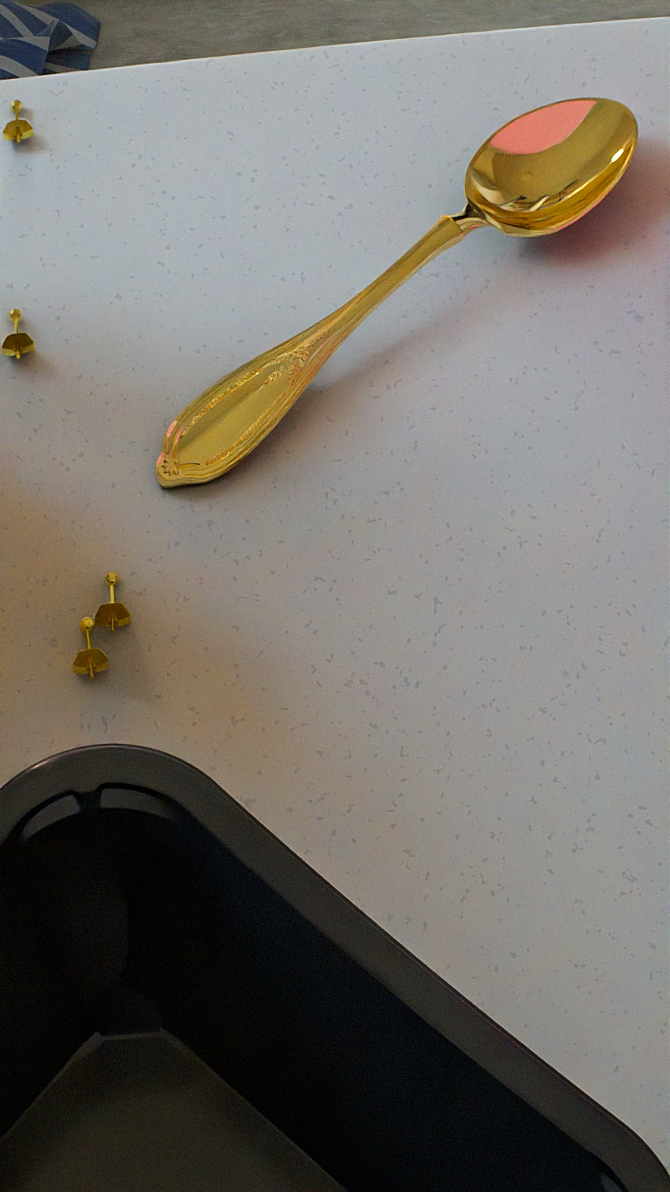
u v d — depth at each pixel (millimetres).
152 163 515
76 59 1828
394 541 460
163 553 458
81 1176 388
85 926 386
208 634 448
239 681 442
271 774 431
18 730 436
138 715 438
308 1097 381
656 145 518
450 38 537
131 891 383
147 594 453
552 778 431
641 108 524
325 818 426
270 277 497
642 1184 331
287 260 499
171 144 518
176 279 496
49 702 440
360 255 500
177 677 443
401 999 347
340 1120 377
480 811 427
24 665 444
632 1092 397
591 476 468
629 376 482
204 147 518
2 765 432
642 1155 333
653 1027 404
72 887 379
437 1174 365
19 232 504
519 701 440
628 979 409
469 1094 347
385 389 480
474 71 531
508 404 478
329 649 446
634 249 501
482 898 417
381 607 451
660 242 502
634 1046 402
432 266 498
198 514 463
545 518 462
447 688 441
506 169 509
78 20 1845
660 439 473
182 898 378
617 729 436
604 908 416
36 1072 393
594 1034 403
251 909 364
